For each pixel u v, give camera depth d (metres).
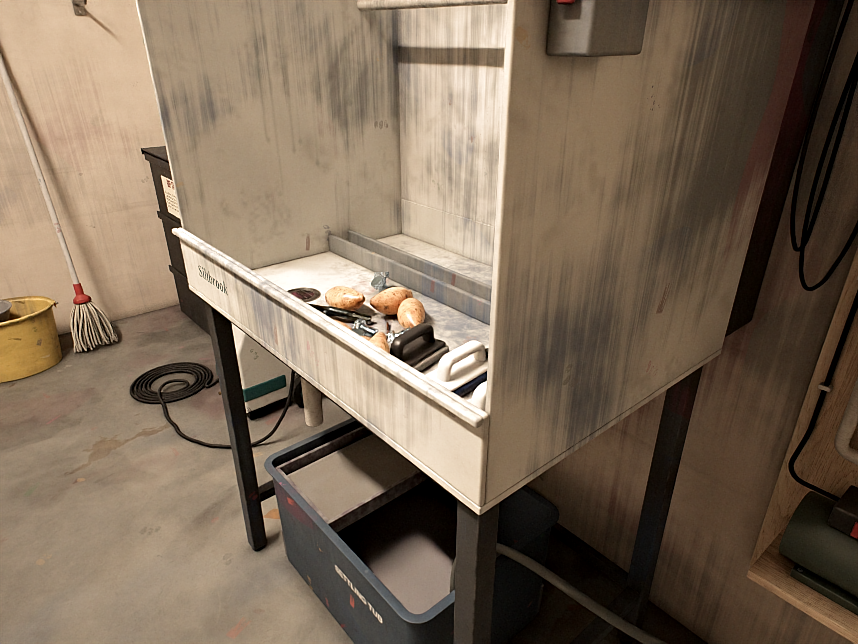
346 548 1.226
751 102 0.784
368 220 1.560
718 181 0.802
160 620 1.450
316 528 1.340
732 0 0.666
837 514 0.938
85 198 2.707
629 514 1.466
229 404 1.412
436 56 1.353
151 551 1.641
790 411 1.093
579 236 0.627
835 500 0.979
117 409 2.263
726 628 1.346
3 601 1.506
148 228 2.927
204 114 1.200
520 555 1.178
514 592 1.315
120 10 2.560
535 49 0.490
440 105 1.388
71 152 2.614
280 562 1.604
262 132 1.291
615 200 0.649
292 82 1.298
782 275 1.035
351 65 1.377
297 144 1.354
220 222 1.297
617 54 0.494
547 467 0.759
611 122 0.595
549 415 0.716
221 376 1.388
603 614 1.071
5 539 1.687
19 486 1.882
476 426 0.623
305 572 1.515
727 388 1.172
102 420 2.199
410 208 1.587
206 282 1.206
